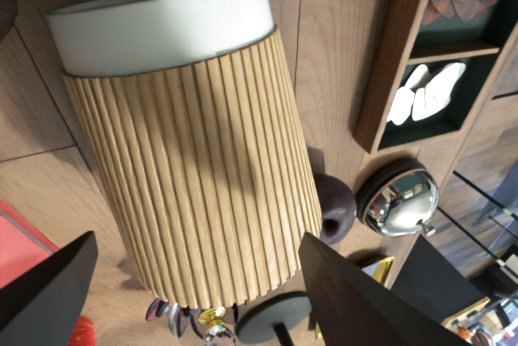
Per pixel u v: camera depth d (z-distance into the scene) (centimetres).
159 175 9.7
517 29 20.5
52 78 13.8
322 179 22.5
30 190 16.6
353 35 18.6
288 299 36.9
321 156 24.3
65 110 14.8
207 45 8.3
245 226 11.1
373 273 44.3
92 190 18.1
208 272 11.5
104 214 19.5
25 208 17.1
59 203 17.8
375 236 37.5
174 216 10.3
